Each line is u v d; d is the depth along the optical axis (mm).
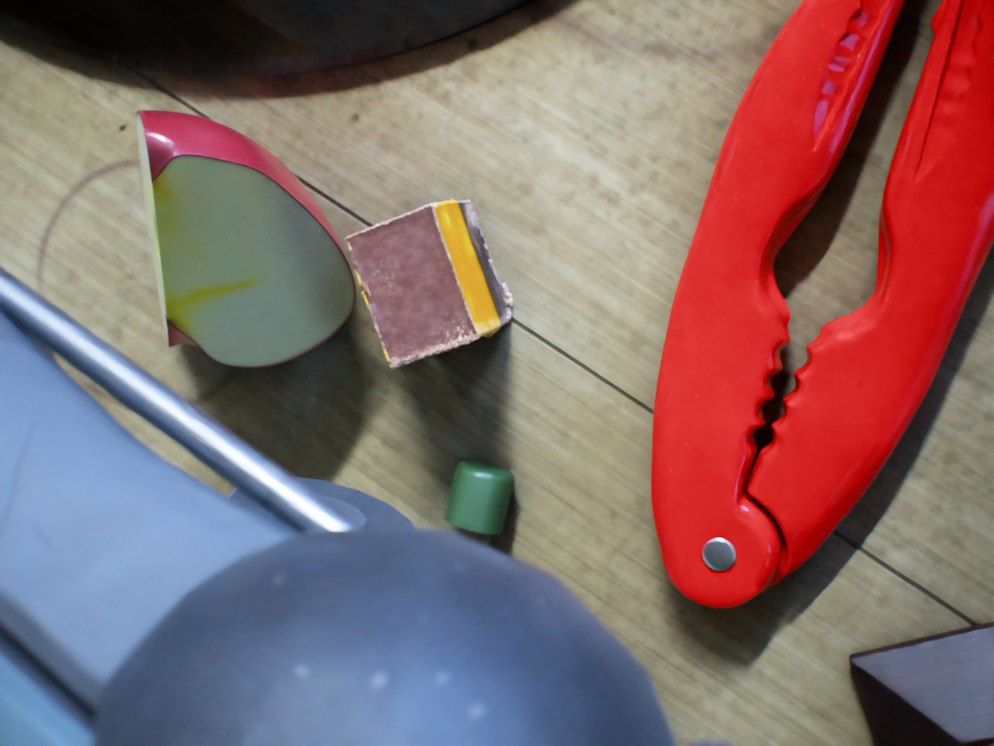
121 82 288
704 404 247
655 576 268
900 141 233
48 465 55
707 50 251
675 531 251
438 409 277
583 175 261
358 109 273
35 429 56
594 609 273
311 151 277
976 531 249
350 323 280
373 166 274
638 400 264
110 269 295
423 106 269
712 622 266
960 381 246
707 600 250
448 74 267
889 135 244
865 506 254
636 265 261
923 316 234
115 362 63
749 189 239
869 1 231
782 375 255
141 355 296
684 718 270
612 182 260
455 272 245
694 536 249
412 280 247
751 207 239
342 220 277
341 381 282
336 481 286
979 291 243
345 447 284
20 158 298
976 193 228
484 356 272
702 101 253
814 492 244
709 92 252
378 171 274
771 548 247
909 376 237
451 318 246
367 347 280
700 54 252
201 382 292
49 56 292
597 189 261
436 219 244
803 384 242
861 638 257
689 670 268
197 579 50
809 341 253
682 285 248
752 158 238
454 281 244
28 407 57
